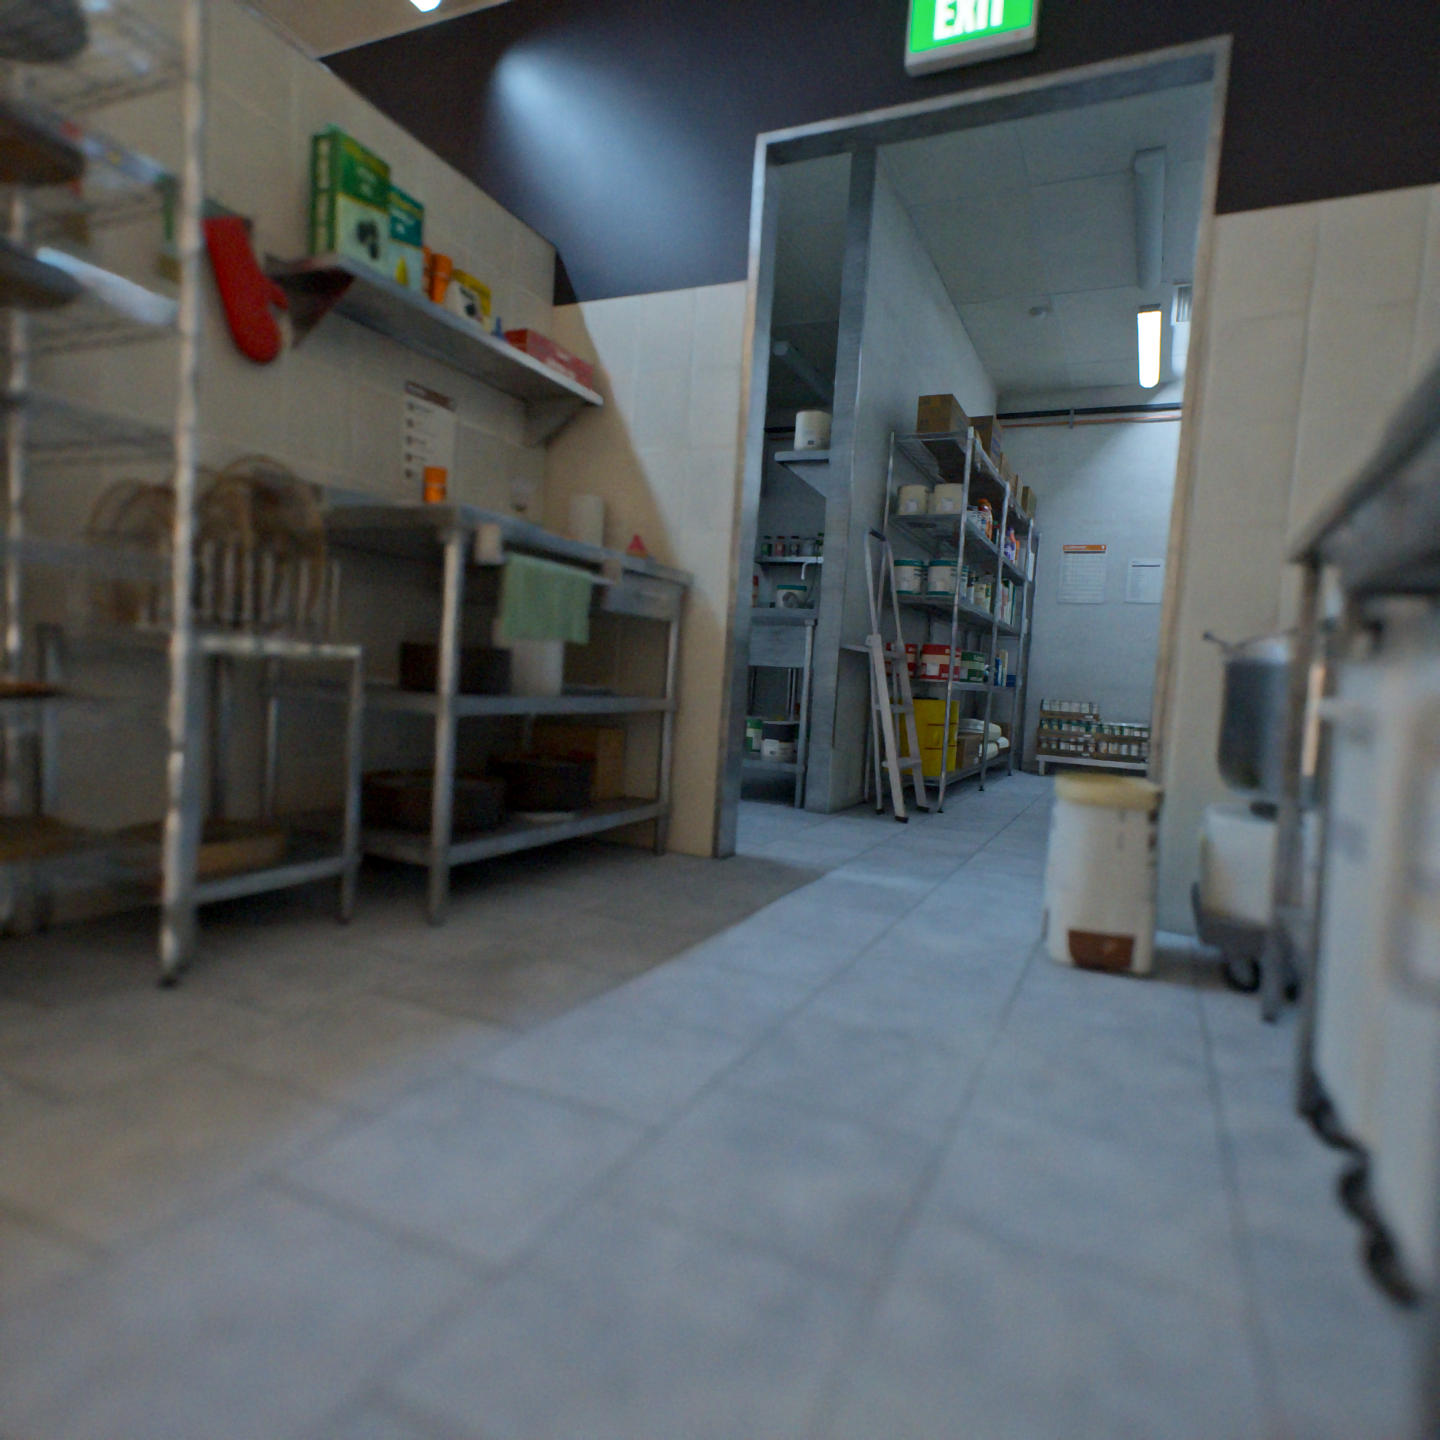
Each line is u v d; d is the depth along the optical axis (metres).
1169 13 2.361
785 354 6.246
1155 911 1.967
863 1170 1.123
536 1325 0.829
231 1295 0.845
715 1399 0.758
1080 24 2.448
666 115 2.969
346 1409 0.729
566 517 3.158
